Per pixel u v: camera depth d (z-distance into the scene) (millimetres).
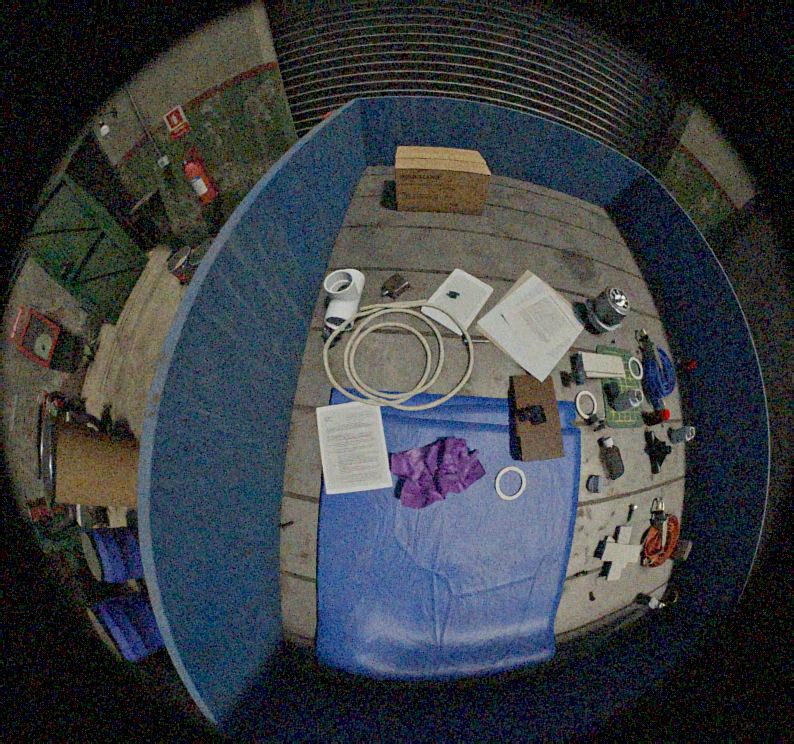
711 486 332
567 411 531
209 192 1208
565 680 204
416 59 605
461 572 426
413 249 696
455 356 583
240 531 319
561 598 377
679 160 435
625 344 587
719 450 335
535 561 421
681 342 579
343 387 566
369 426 532
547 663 292
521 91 696
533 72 519
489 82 696
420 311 624
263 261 368
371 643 340
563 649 305
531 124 574
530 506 466
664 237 565
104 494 697
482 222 741
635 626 268
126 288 1706
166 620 102
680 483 428
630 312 626
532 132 610
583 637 309
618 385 544
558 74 461
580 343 589
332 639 337
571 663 266
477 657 308
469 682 299
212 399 284
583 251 711
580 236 741
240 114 734
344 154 612
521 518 459
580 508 455
